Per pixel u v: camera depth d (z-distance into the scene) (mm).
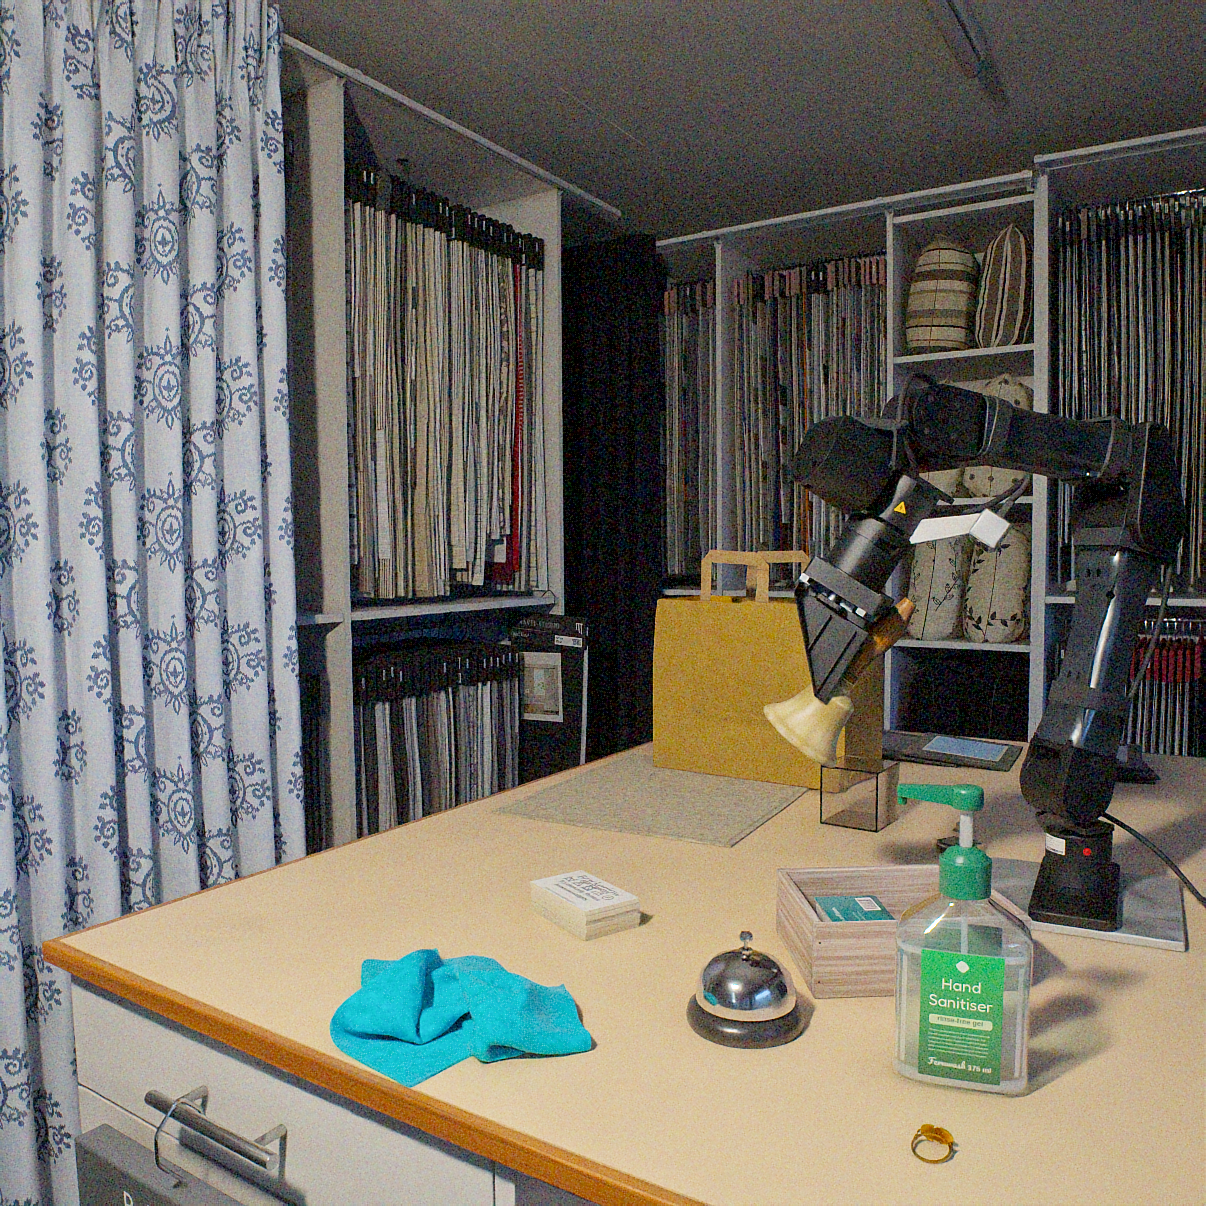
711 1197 521
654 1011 741
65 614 1597
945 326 2842
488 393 2660
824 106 2535
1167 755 1618
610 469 3302
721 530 3228
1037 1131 574
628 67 2324
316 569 2225
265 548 1915
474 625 3072
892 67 2318
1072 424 885
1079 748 922
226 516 1853
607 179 3051
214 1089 763
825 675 855
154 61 1654
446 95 2461
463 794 2618
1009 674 2793
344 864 1097
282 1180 723
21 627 1521
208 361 1755
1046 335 2656
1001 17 2081
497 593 3015
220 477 1853
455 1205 625
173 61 1683
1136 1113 588
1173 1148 551
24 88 1463
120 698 1662
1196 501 2688
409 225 2379
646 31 2156
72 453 1565
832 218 2963
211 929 904
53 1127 1558
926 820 1255
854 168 2960
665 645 1539
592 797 1383
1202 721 2881
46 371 1578
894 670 2982
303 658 2267
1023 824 1228
